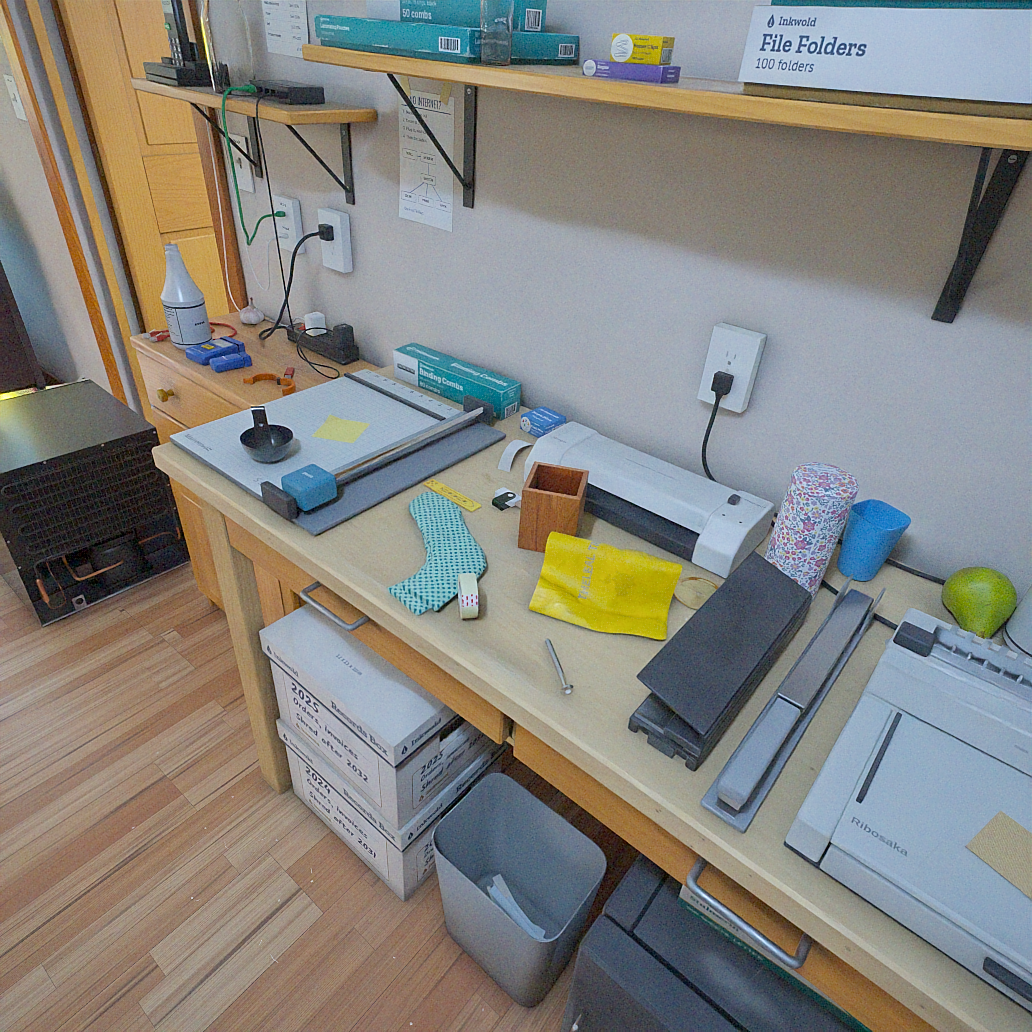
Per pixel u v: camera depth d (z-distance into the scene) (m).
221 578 1.312
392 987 1.337
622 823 0.807
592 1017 1.006
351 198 1.468
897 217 0.871
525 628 0.861
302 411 1.268
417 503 1.045
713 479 1.144
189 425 1.654
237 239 1.807
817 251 0.942
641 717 0.731
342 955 1.377
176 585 2.214
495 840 1.464
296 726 1.452
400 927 1.423
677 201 1.035
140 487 2.063
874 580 0.983
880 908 0.600
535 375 1.346
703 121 0.968
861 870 0.596
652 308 1.130
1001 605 0.874
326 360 1.624
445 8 0.985
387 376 1.452
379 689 1.254
